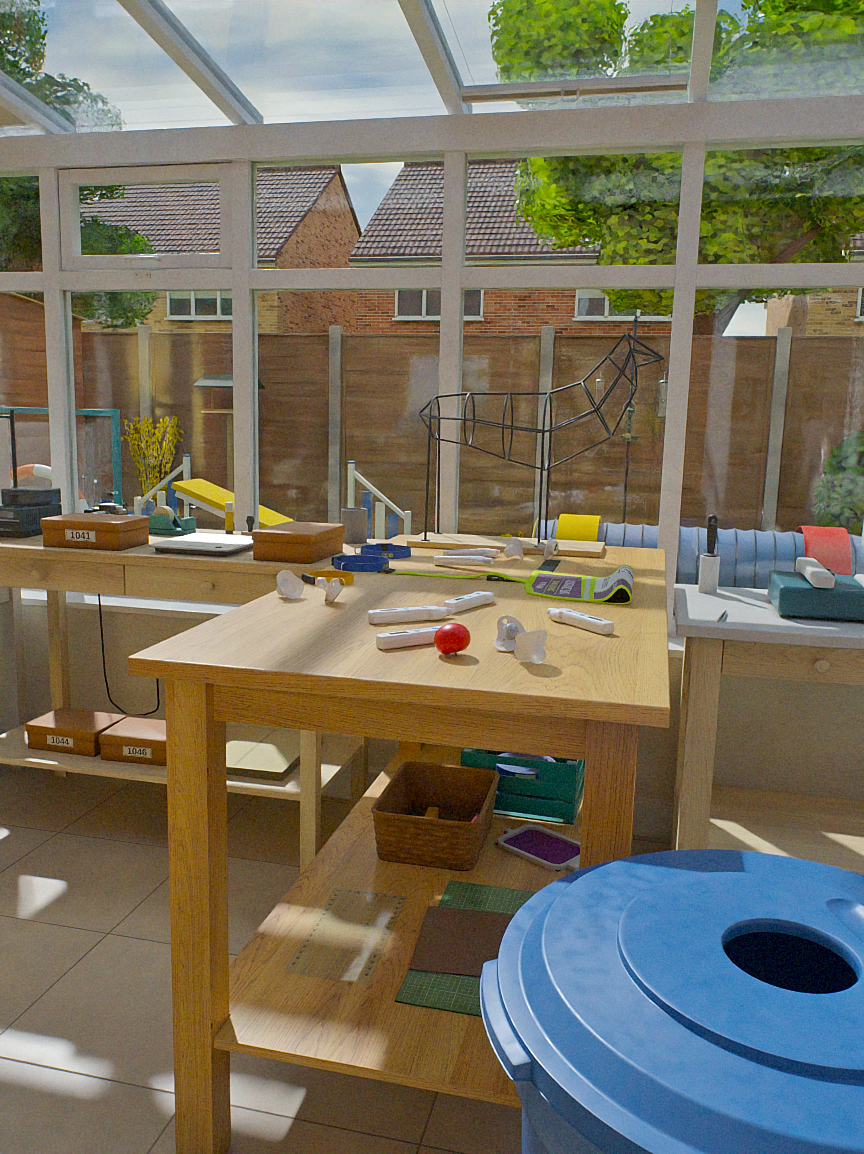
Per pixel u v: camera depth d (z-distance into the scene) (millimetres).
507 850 2235
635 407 7609
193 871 1501
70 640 3300
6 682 3241
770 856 1175
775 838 2409
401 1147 1653
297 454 8351
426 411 8015
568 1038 845
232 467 8211
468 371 7878
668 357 7488
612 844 1330
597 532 5827
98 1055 1867
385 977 1727
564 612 1719
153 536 2871
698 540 5716
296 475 8386
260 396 8350
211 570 2467
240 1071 1832
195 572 2527
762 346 7311
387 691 1331
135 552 2553
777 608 2301
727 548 5667
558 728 1348
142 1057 1865
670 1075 779
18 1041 1902
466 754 2437
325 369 8156
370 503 6279
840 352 7191
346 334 8060
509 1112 1742
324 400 8216
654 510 7699
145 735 2761
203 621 3166
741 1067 791
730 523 7576
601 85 2645
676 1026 842
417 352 7956
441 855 2132
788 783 2793
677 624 2206
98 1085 1785
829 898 1056
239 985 1693
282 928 1881
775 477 7401
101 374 8679
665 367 7507
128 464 8755
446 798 2445
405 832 2140
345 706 1421
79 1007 2014
